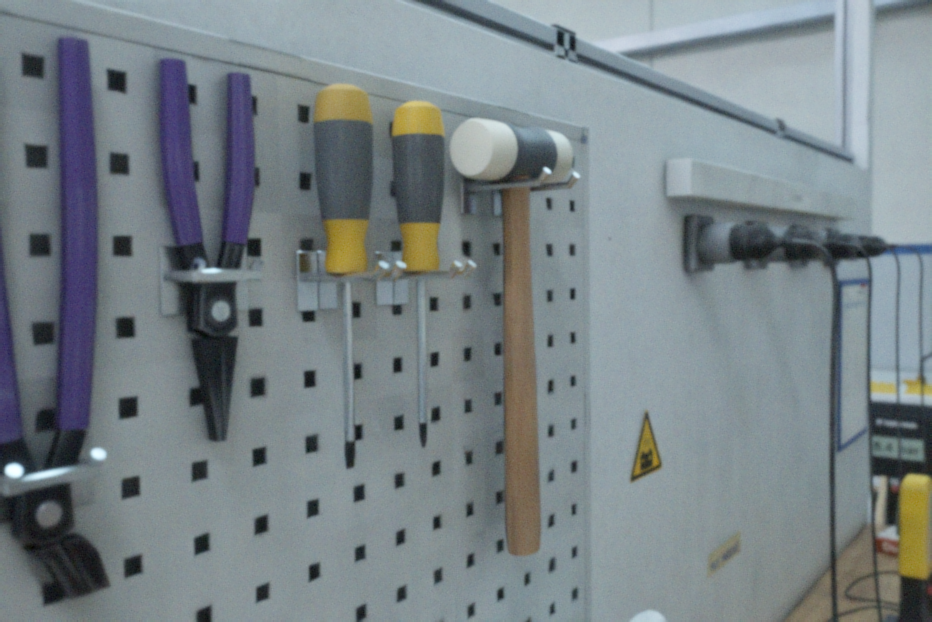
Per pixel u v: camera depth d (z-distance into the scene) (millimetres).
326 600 499
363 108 457
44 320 361
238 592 447
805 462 1390
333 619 504
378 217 528
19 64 351
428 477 573
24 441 346
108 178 383
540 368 686
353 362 474
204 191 425
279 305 465
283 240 467
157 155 403
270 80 457
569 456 727
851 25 1731
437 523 611
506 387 600
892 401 2556
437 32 599
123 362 391
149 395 402
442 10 664
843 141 1762
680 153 950
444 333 584
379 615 536
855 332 1637
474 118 606
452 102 585
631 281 857
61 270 361
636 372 871
